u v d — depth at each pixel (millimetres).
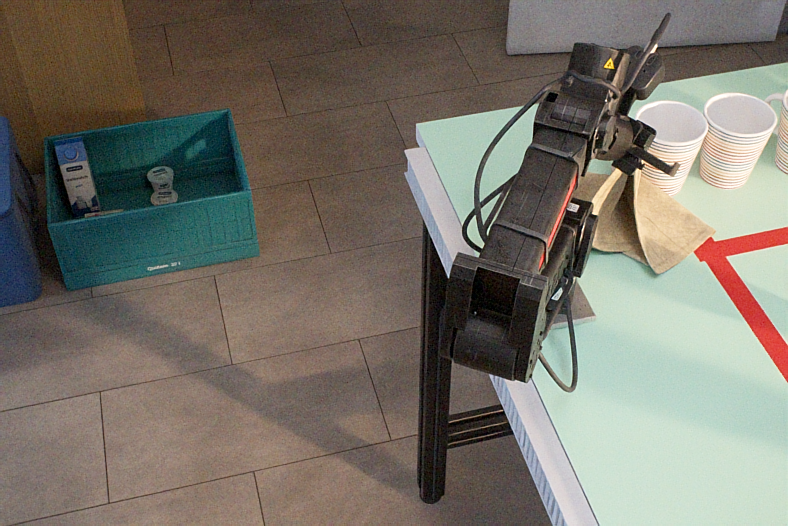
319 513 2103
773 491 1062
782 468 1082
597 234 1301
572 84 1095
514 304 910
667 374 1171
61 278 2580
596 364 1182
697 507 1049
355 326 2463
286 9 3472
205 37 3353
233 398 2312
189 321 2476
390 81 3175
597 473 1078
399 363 2382
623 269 1290
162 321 2477
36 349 2416
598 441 1107
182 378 2353
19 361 2390
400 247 2654
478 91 3136
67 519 2095
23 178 2599
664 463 1086
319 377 2353
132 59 2702
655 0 3166
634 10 3185
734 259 1302
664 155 1321
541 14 3166
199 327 2463
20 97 2693
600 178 1393
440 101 3100
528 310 908
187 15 3448
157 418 2274
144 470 2178
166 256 2551
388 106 3085
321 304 2514
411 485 2149
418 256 2631
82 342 2431
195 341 2432
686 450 1098
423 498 2096
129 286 2560
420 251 2644
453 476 2165
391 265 2608
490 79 3180
